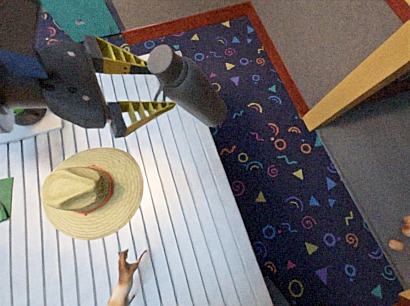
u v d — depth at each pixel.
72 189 0.558
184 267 0.645
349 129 1.614
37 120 0.766
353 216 1.406
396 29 0.824
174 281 0.623
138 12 1.620
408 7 0.760
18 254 0.645
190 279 0.625
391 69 0.885
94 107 0.194
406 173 1.505
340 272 1.298
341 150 1.557
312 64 1.332
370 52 0.948
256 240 1.352
